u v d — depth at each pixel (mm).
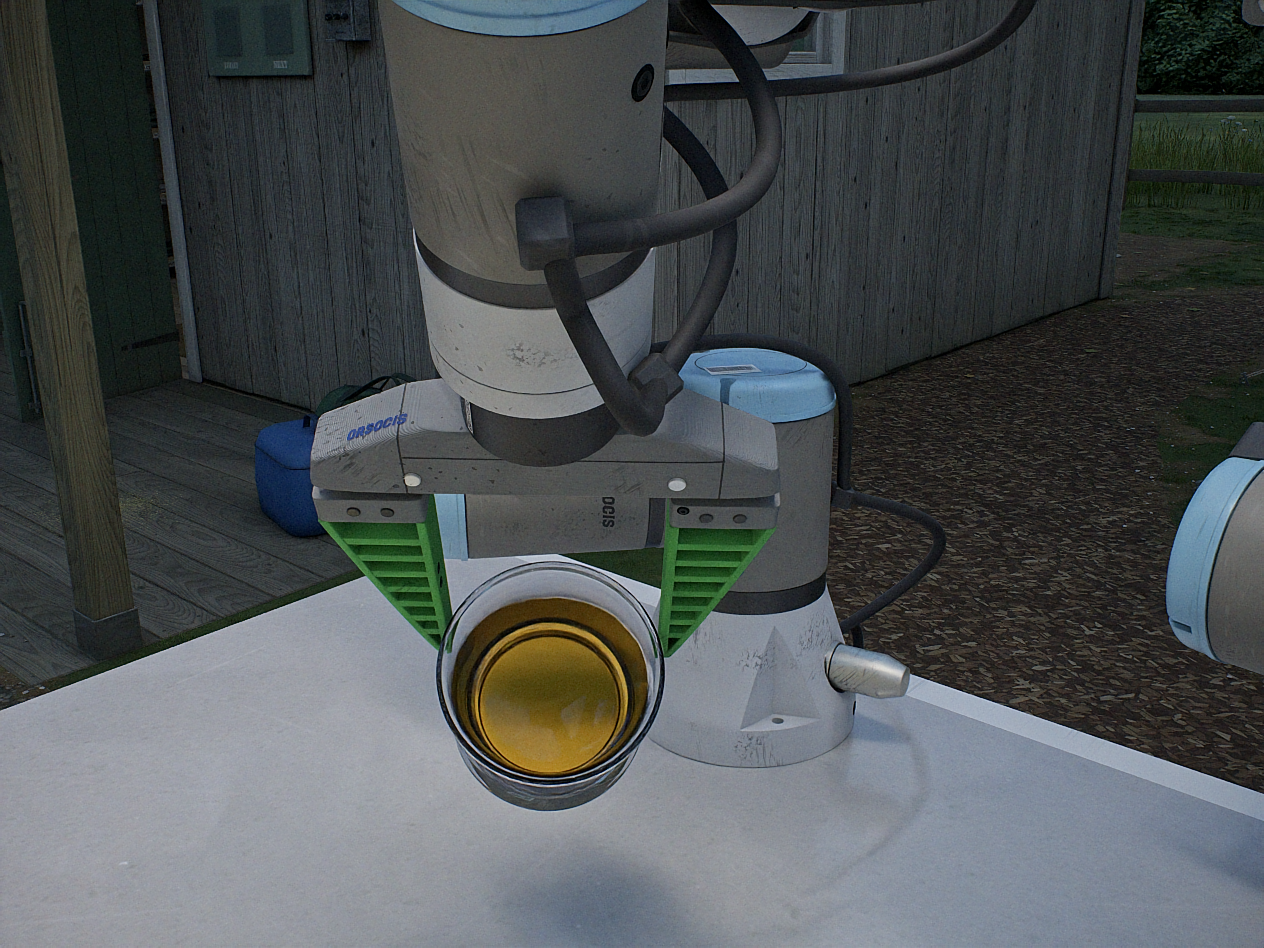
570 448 351
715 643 646
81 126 4366
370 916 537
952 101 4881
